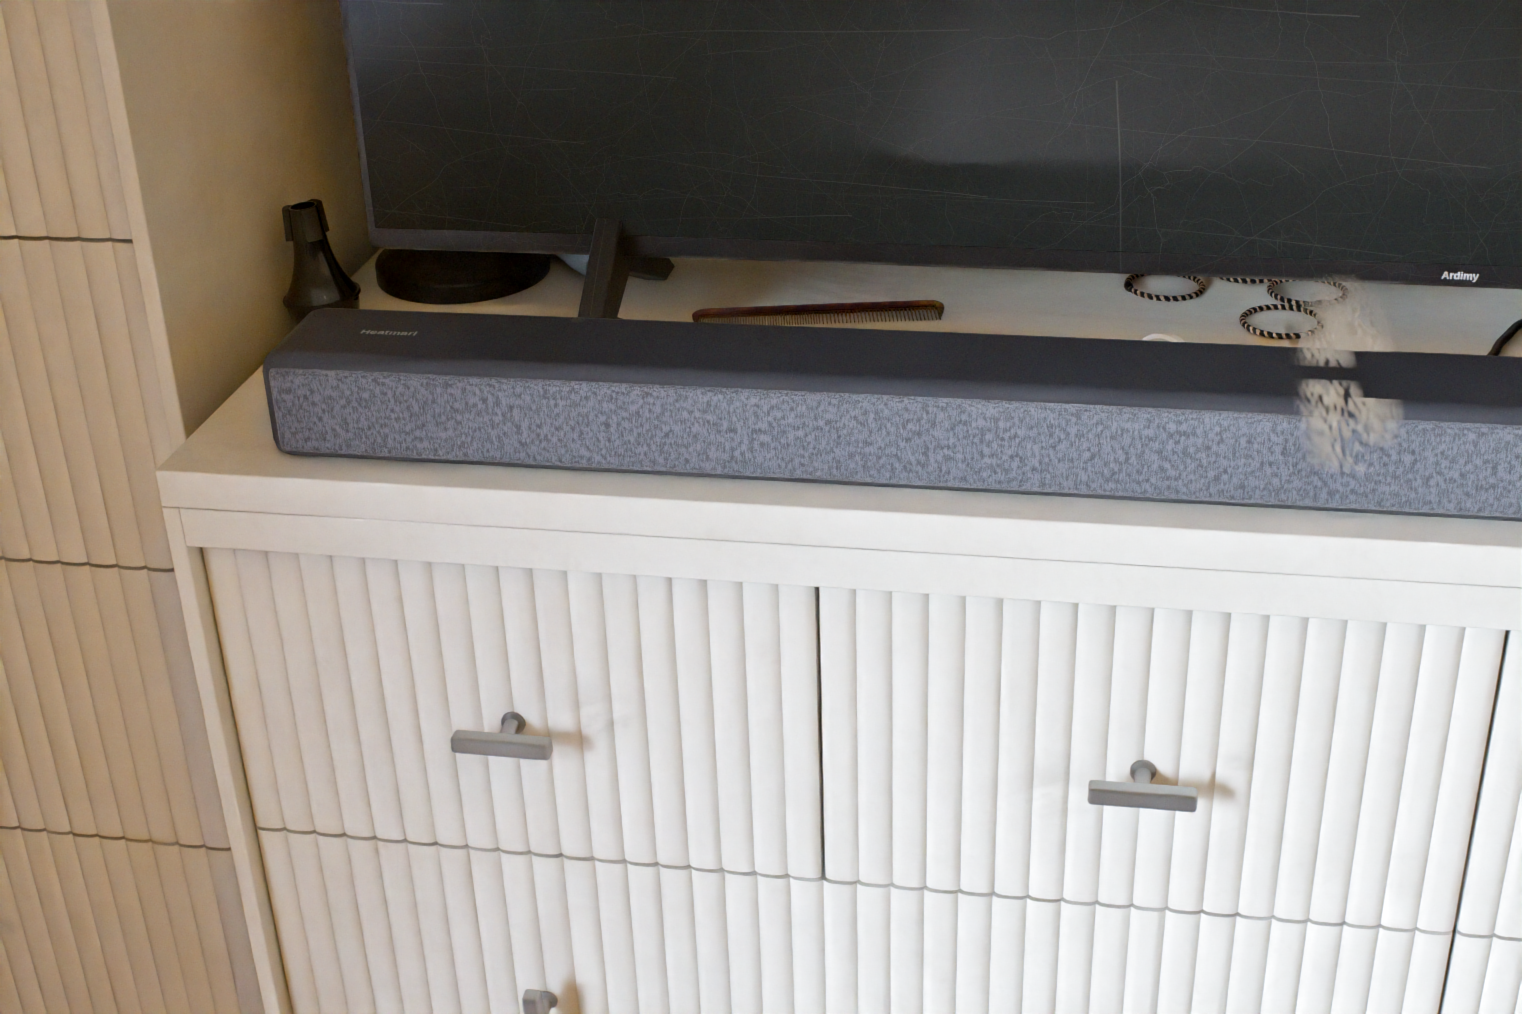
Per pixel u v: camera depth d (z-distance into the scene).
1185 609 1.087
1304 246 1.212
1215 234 1.219
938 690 1.157
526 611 1.184
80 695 1.387
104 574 1.332
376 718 1.244
